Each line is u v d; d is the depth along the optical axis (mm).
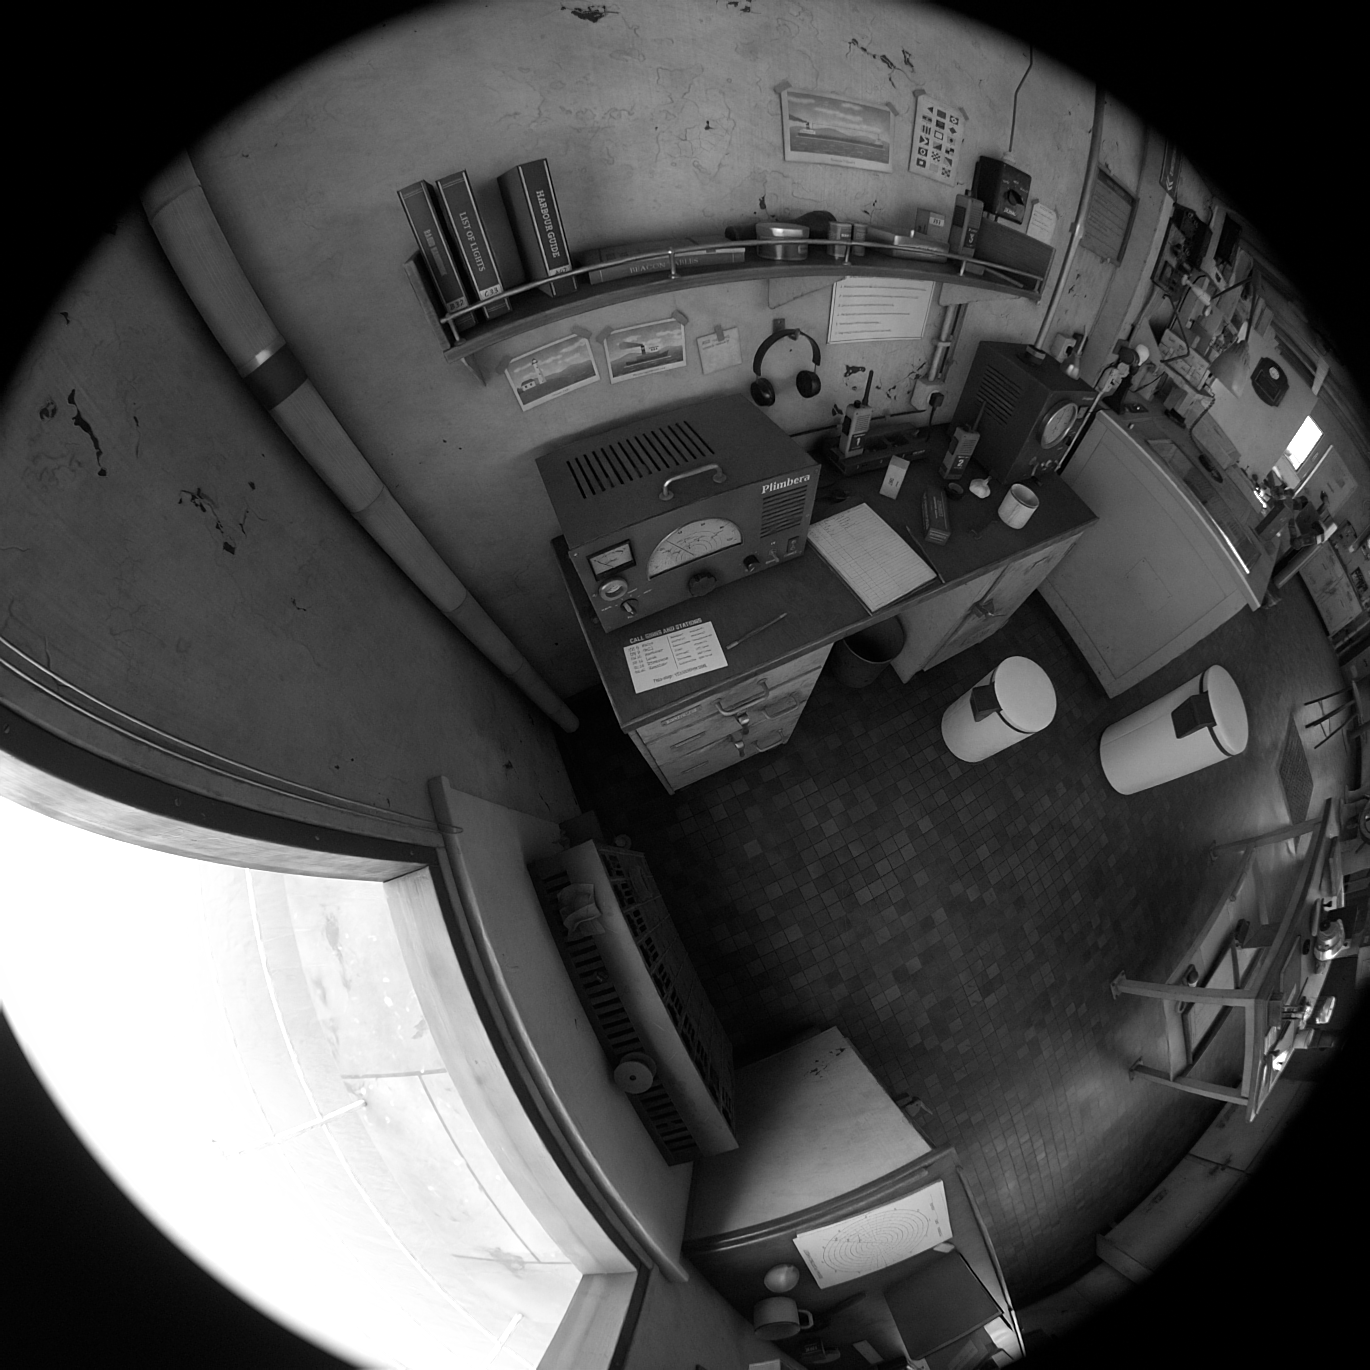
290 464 428
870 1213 336
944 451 978
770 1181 497
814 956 1299
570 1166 346
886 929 1303
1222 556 668
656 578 737
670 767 1159
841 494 903
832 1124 622
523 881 751
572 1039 581
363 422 509
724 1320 203
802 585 833
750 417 694
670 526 638
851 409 802
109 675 131
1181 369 608
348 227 225
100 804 106
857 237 377
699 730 984
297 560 425
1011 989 1131
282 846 276
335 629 485
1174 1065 553
